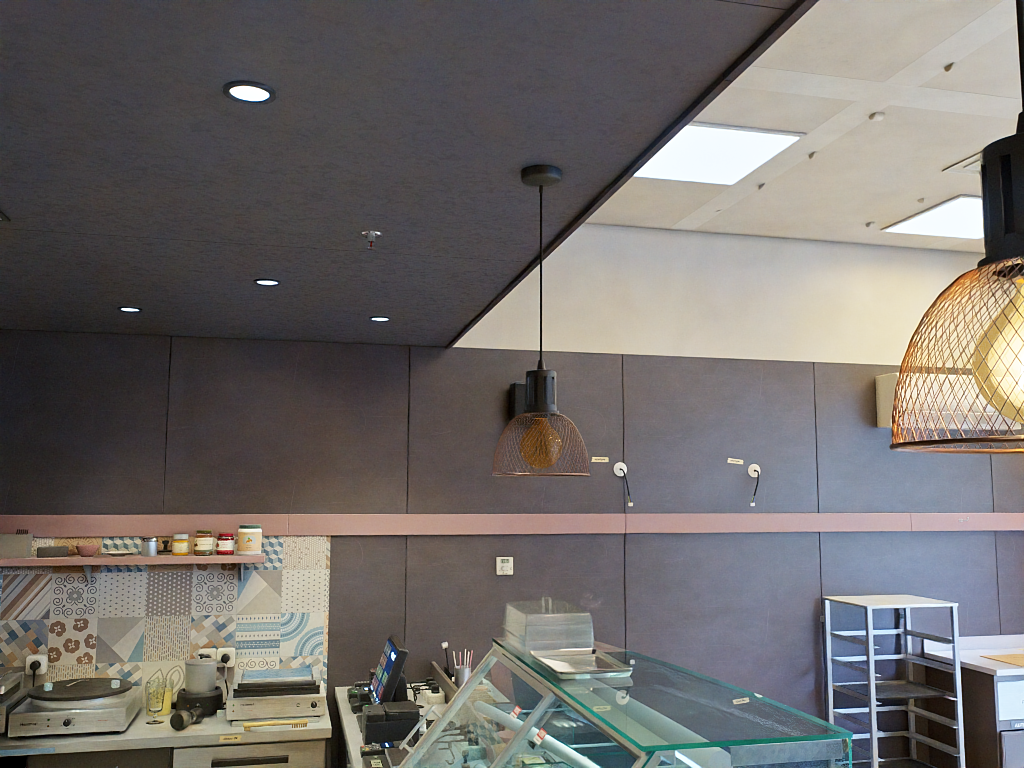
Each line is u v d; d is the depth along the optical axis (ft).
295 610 14.322
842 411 17.011
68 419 13.891
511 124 6.026
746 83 10.638
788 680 16.165
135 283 10.734
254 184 7.232
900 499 17.092
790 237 17.087
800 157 12.989
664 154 12.755
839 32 9.454
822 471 16.777
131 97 5.634
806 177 13.821
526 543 15.335
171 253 9.360
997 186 2.258
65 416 13.886
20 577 13.471
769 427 16.624
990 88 10.750
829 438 16.885
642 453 15.996
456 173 6.962
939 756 16.381
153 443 14.137
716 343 16.562
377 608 14.650
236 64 5.191
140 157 6.653
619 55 5.065
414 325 13.398
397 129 6.117
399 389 15.122
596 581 15.546
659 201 14.995
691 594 15.919
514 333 15.692
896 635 16.760
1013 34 9.481
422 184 7.216
